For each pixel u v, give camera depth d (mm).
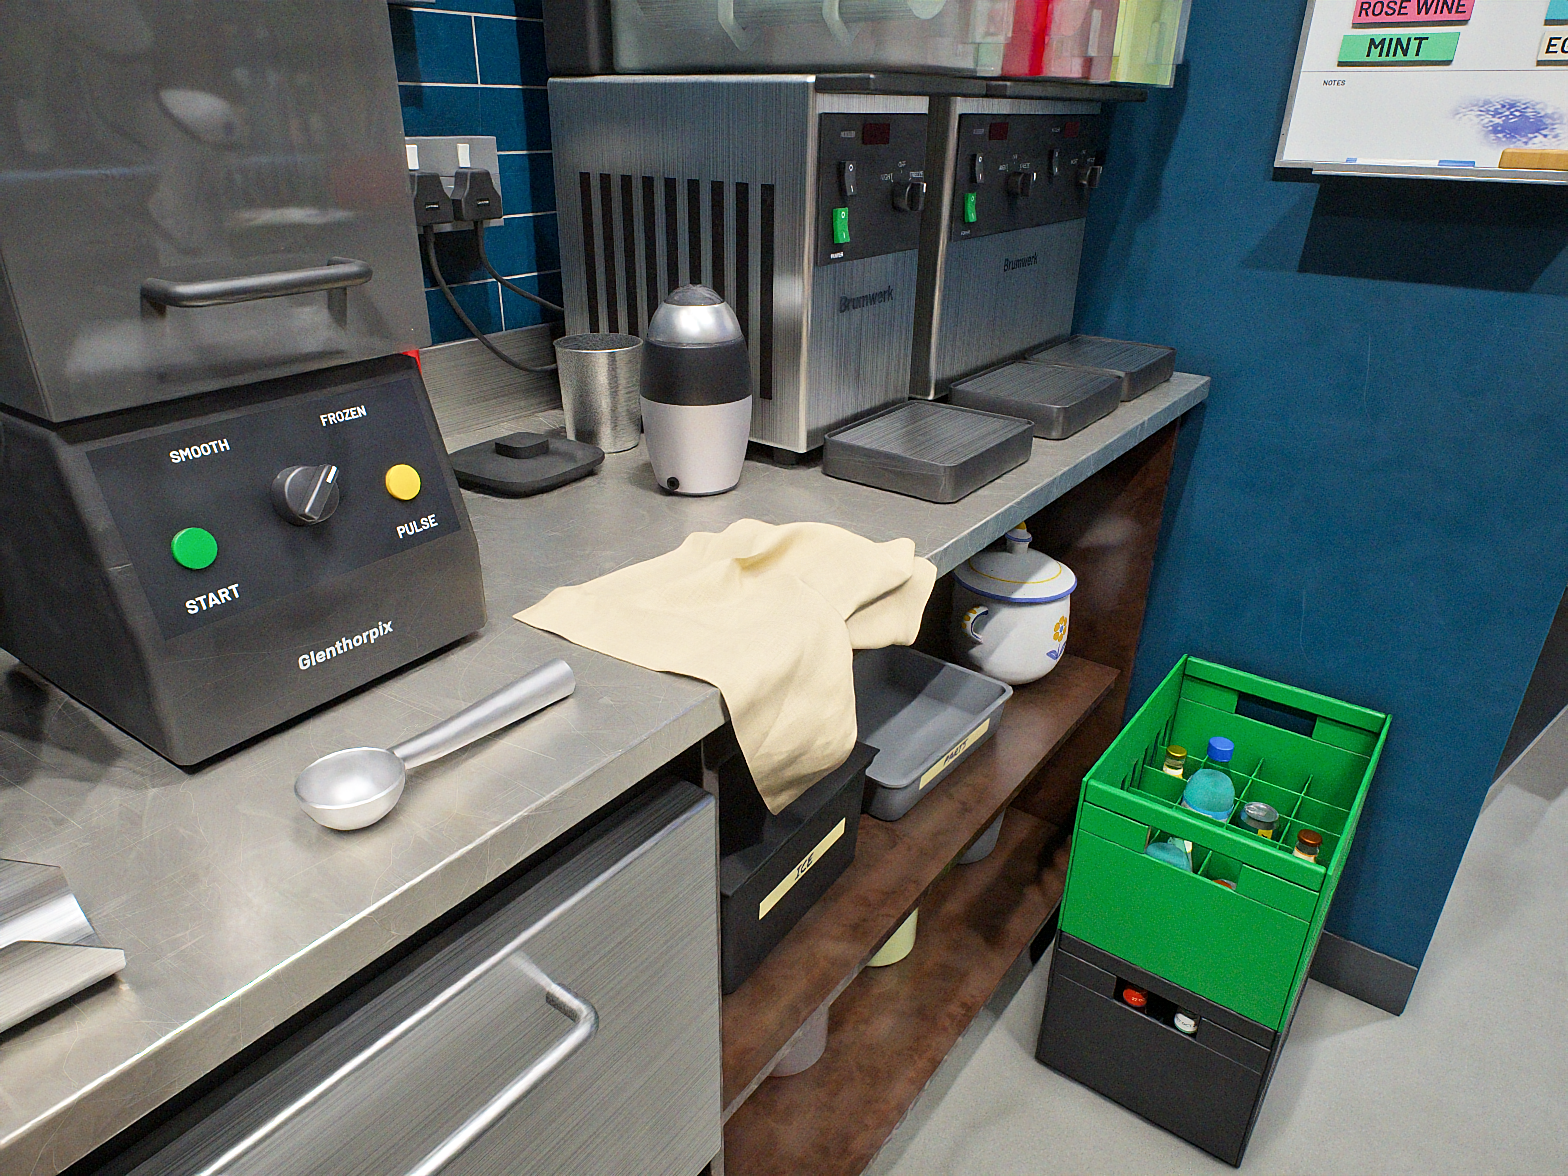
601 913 619
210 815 527
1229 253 1380
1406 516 1358
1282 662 1523
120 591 511
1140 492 1527
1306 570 1458
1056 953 1415
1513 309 1216
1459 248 1227
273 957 440
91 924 457
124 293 487
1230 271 1386
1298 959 1196
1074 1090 1468
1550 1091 1477
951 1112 1434
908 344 1124
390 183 585
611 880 618
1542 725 2104
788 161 913
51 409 474
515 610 744
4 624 629
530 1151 626
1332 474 1395
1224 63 1309
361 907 468
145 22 465
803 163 905
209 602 542
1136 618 1599
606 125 1025
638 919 653
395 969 546
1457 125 1183
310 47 529
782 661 686
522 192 1142
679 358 899
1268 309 1374
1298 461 1416
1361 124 1237
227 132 506
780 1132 1273
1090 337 1474
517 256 1160
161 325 504
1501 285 1215
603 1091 674
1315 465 1404
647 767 608
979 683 1482
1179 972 1301
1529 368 1226
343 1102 492
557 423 1179
